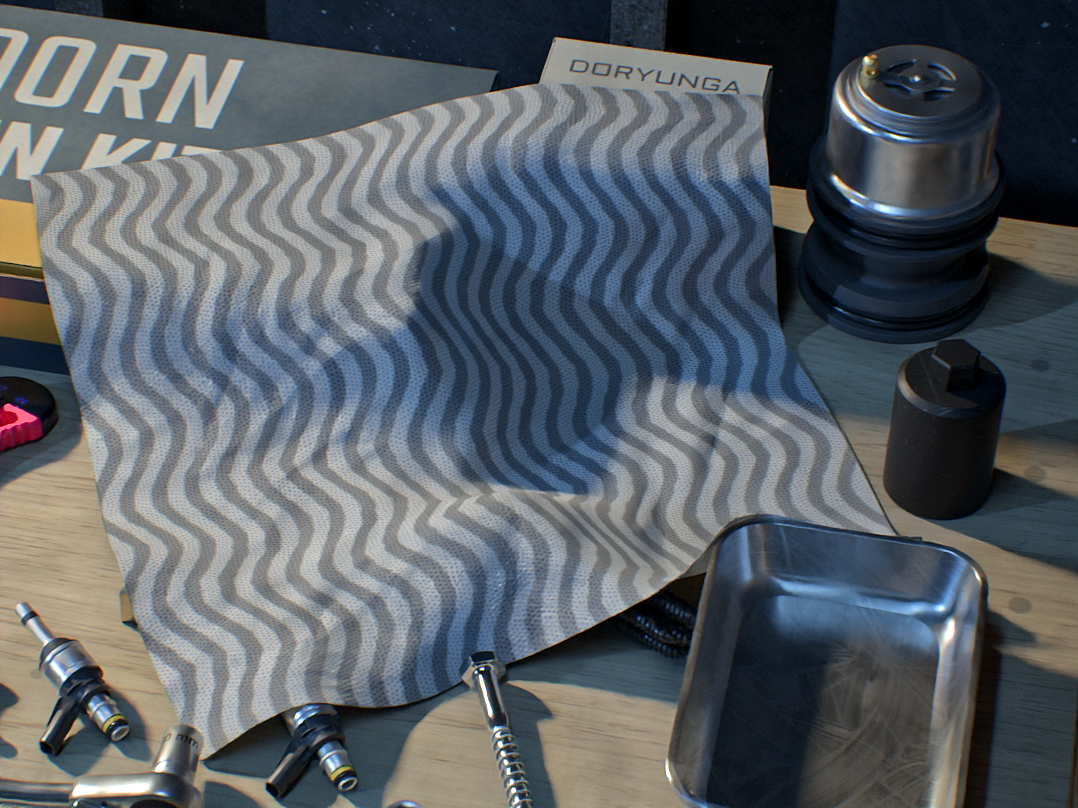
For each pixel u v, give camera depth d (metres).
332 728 1.187
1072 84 2.139
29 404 1.331
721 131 1.355
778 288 1.422
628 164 1.341
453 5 2.201
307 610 1.230
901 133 1.327
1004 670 1.240
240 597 1.234
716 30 2.169
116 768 1.189
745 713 1.204
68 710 1.196
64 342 1.320
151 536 1.267
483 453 1.310
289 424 1.310
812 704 1.208
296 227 1.353
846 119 1.340
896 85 1.349
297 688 1.192
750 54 2.177
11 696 1.216
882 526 1.300
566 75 1.389
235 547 1.265
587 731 1.209
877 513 1.307
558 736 1.207
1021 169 2.197
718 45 2.178
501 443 1.319
